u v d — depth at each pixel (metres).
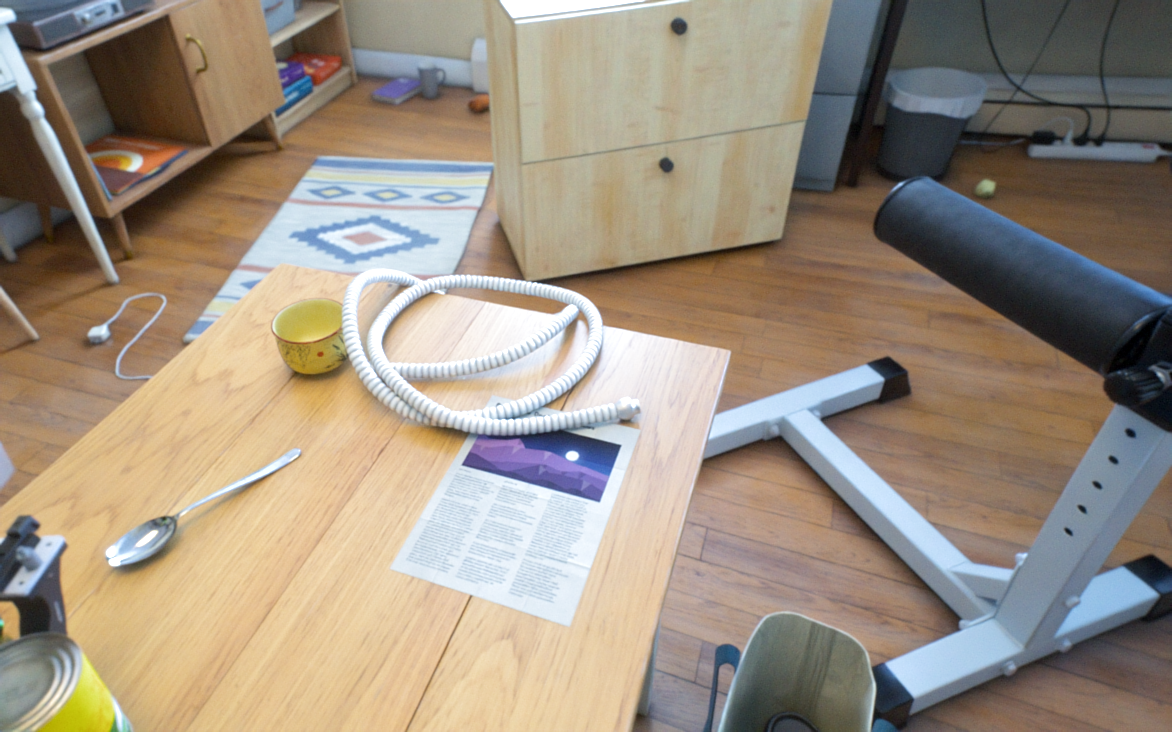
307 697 0.624
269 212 2.746
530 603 0.675
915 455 1.772
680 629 1.468
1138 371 0.994
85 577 0.721
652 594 0.678
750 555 1.585
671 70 2.022
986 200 2.586
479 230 2.600
